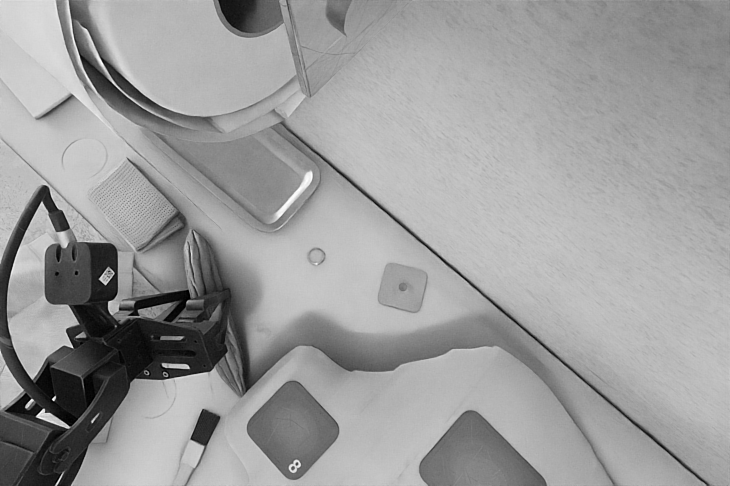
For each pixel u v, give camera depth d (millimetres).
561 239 307
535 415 385
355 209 548
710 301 245
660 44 156
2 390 485
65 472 322
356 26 111
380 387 409
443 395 390
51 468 306
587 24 169
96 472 474
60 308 499
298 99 194
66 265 344
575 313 387
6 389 485
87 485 471
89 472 474
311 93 123
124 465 476
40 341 497
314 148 570
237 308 517
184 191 550
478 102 255
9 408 320
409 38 254
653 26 153
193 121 155
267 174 554
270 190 549
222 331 443
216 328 393
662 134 184
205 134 164
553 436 382
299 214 545
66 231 342
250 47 141
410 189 441
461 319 517
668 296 269
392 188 476
